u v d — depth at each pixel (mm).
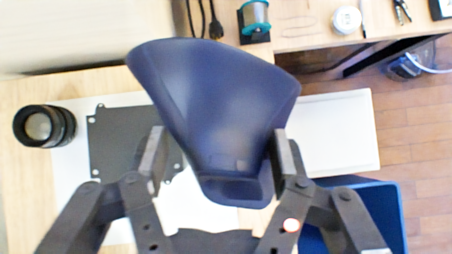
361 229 113
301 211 119
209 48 138
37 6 264
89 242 127
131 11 296
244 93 157
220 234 112
